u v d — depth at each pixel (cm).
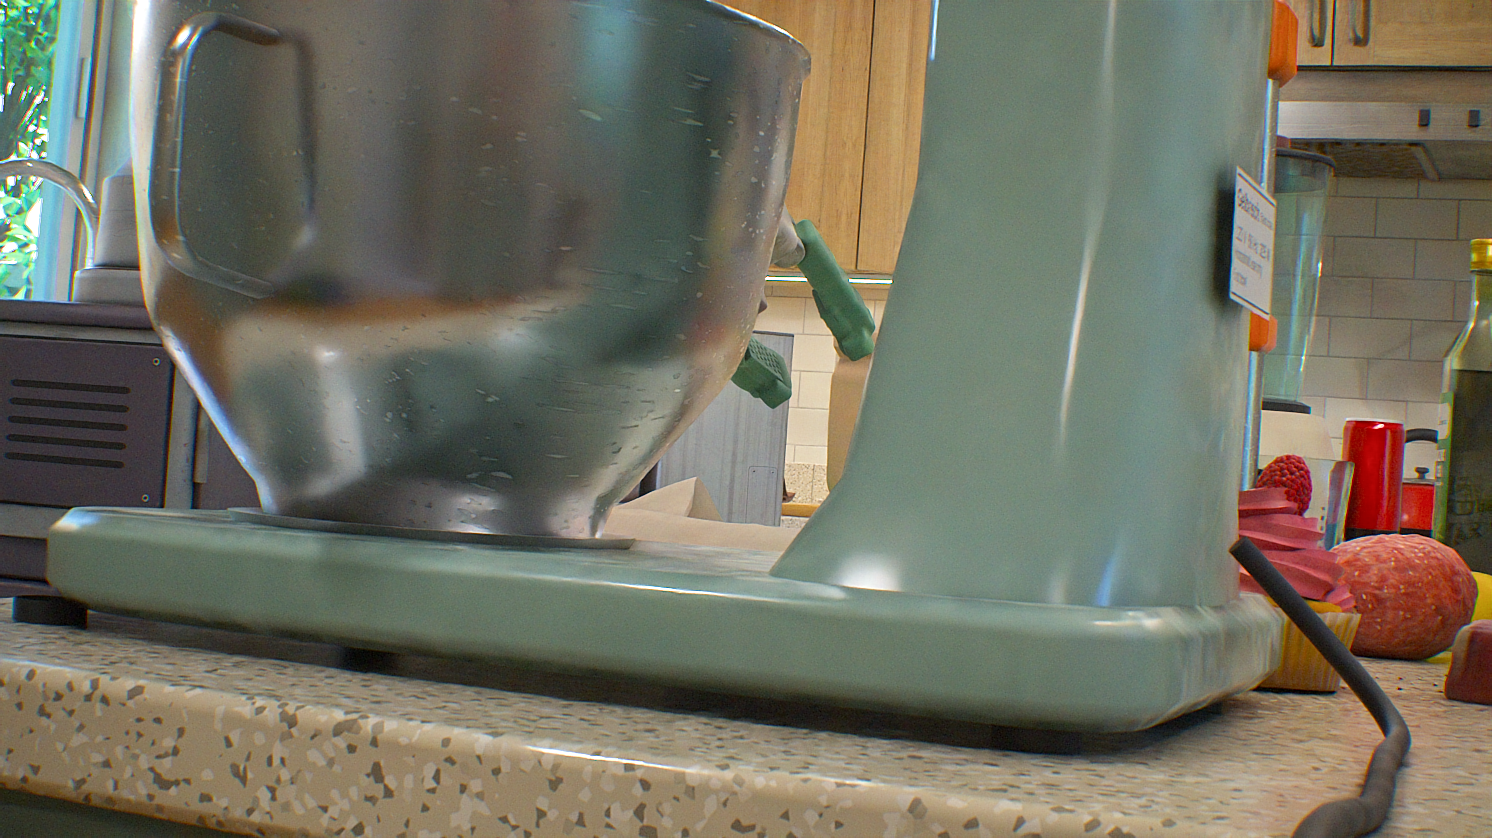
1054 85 51.2
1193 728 54.3
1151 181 50.9
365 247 55.4
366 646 53.8
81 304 120.8
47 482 120.3
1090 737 50.8
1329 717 59.6
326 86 55.1
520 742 43.3
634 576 50.6
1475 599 87.2
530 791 42.9
